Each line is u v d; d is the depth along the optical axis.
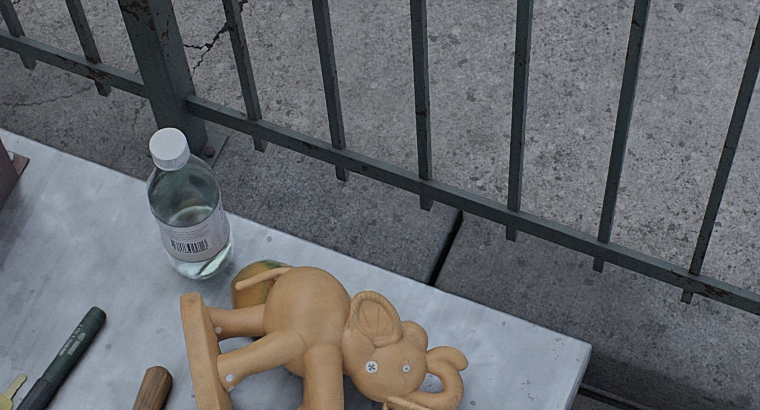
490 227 2.393
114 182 1.710
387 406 1.540
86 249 1.678
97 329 1.628
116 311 1.646
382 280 1.649
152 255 1.671
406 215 2.407
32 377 1.618
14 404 1.606
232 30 2.107
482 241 2.384
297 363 1.521
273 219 2.413
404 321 1.549
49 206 1.701
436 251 2.384
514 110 1.995
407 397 1.534
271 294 1.535
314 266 1.658
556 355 1.605
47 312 1.648
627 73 1.826
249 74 2.202
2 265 1.674
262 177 2.445
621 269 2.355
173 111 2.323
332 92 2.142
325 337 1.512
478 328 1.621
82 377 1.616
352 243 2.391
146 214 1.692
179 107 2.313
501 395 1.590
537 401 1.585
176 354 1.623
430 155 2.204
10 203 1.705
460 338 1.618
